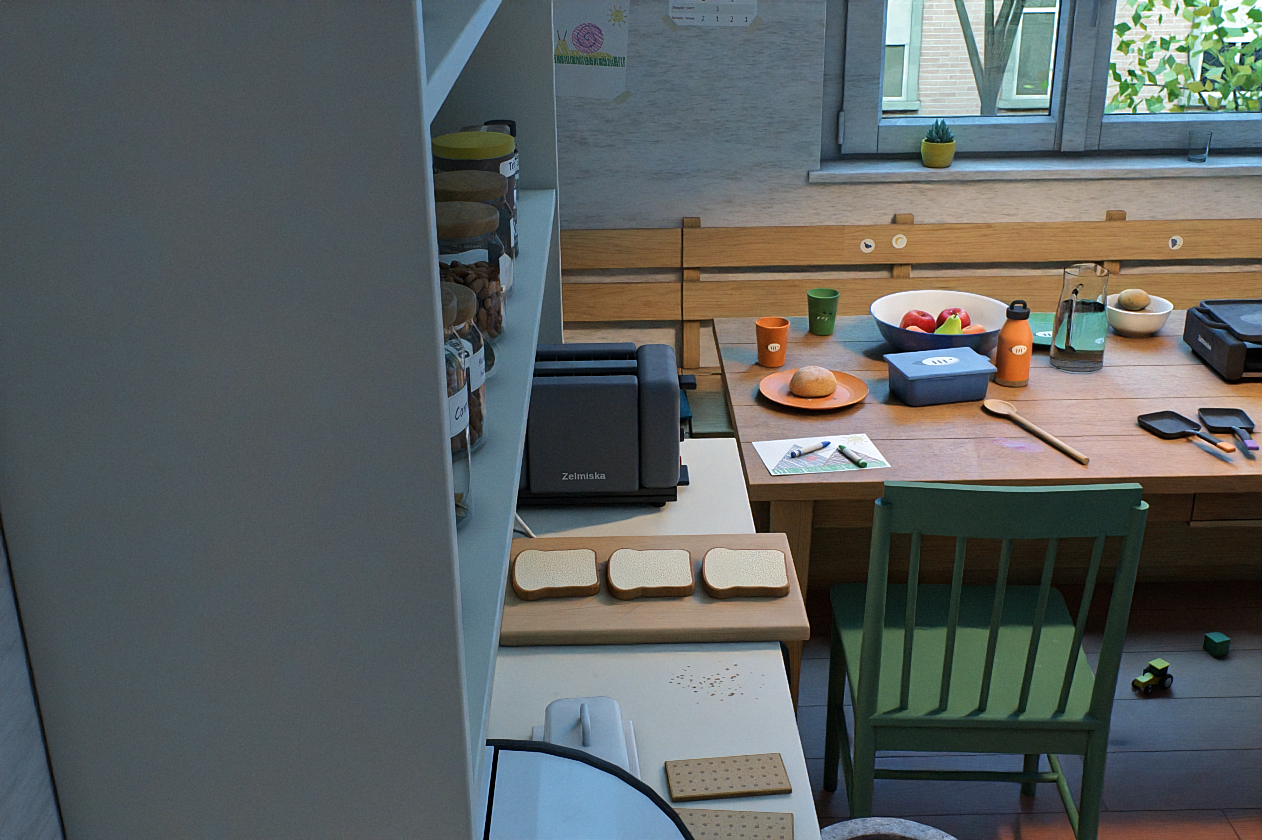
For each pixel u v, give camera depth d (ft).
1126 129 11.995
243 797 2.284
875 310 9.886
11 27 1.820
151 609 2.149
